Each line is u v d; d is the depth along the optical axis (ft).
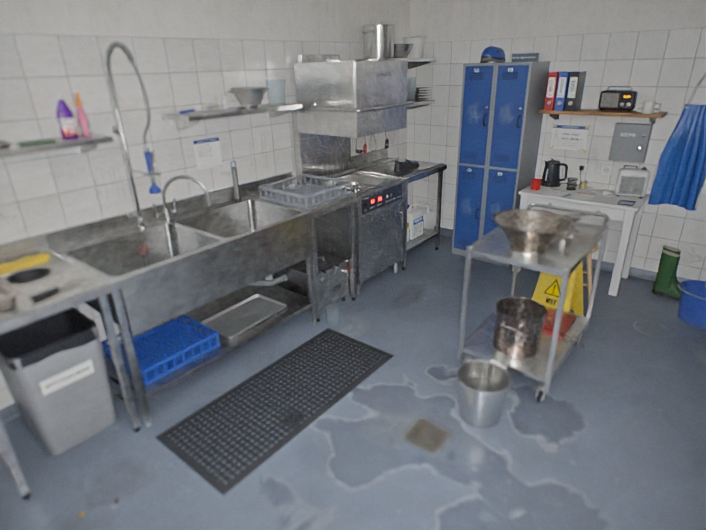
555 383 9.252
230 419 8.492
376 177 13.664
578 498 6.824
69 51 8.062
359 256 12.333
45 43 7.766
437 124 16.018
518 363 8.808
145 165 9.578
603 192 12.724
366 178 13.892
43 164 8.149
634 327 11.090
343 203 11.184
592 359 9.957
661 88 11.791
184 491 7.111
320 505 6.825
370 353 10.314
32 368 7.137
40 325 8.317
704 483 7.008
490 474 7.259
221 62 10.388
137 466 7.582
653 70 11.775
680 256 12.719
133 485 7.237
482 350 9.233
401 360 10.097
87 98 8.451
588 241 8.727
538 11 12.971
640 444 7.743
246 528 6.515
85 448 7.972
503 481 7.132
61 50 7.966
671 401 8.686
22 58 7.571
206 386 9.442
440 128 15.995
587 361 9.896
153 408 8.869
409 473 7.316
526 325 8.652
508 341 8.914
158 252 9.878
